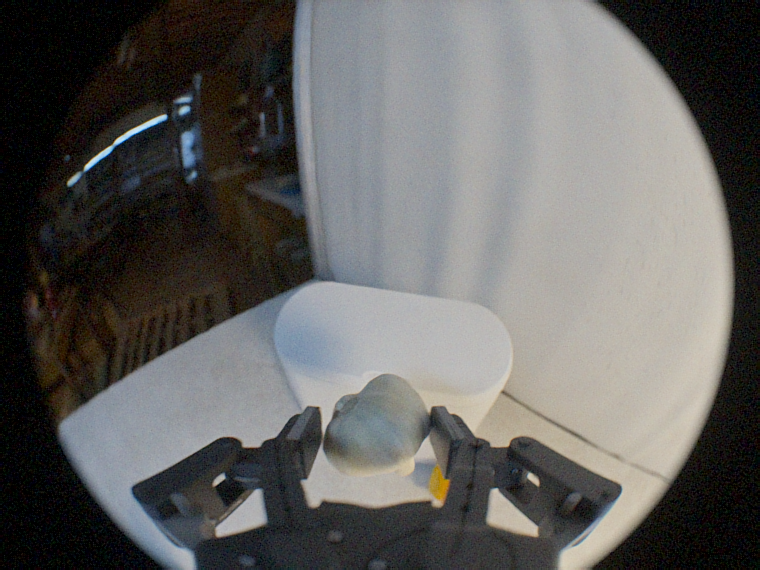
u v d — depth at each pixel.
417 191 0.374
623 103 0.093
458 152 0.291
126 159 2.849
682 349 0.100
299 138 0.492
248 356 0.472
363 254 0.550
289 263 1.485
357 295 0.263
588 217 0.203
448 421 0.096
